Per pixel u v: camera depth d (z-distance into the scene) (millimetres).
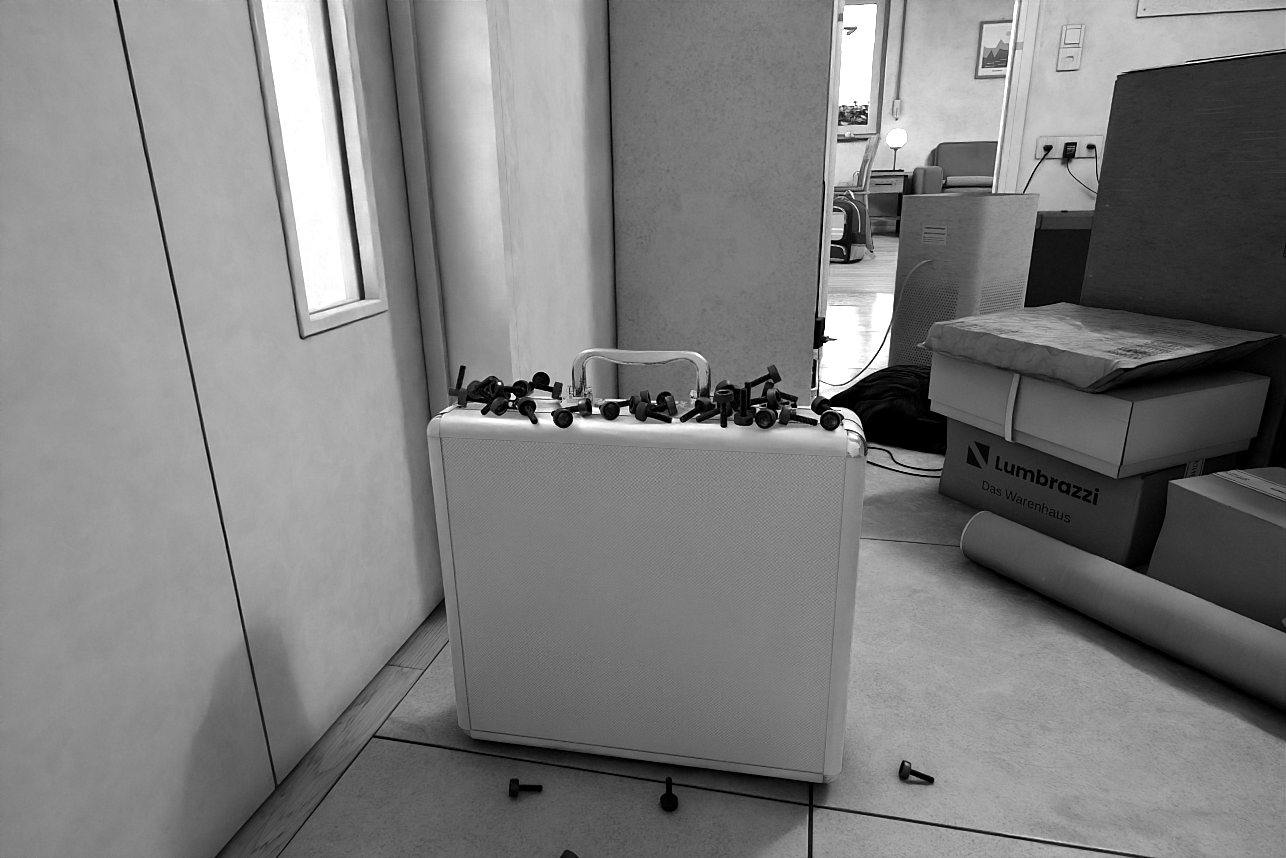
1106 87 3273
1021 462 1281
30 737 517
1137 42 3201
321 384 805
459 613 772
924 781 770
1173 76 1254
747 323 1496
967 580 1144
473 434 705
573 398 750
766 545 683
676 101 1400
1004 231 1813
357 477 879
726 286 1483
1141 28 3183
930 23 6880
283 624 766
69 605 540
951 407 1369
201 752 668
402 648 1006
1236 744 811
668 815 736
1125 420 1064
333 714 857
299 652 793
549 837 714
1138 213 1339
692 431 667
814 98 1347
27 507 507
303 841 715
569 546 723
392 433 948
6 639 498
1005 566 1114
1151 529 1155
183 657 643
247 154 683
